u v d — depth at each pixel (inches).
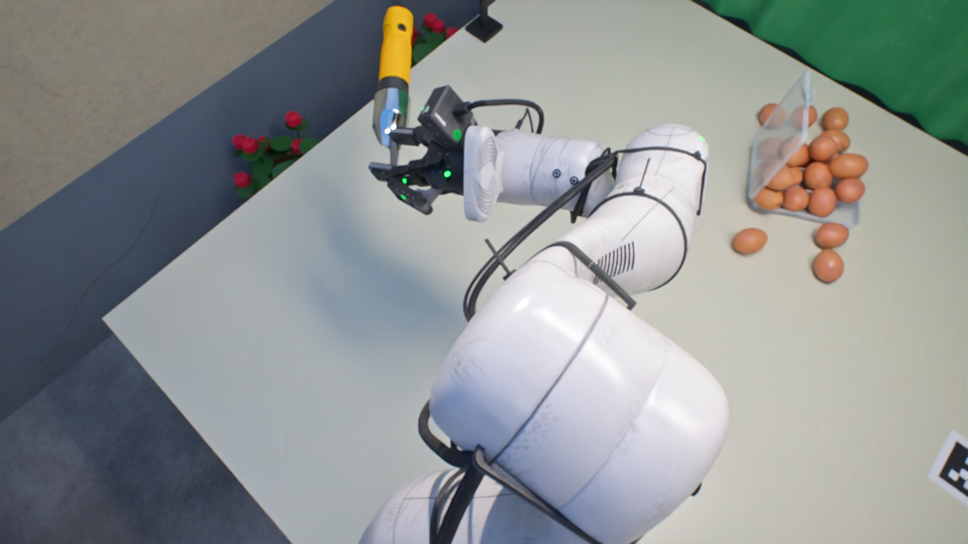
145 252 63.73
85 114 48.56
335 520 32.45
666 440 7.81
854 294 37.74
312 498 32.96
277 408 35.15
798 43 46.04
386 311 37.71
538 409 7.95
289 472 33.57
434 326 37.23
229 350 36.75
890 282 38.06
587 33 47.85
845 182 38.51
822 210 38.78
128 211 58.39
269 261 39.37
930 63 39.89
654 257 13.51
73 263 57.45
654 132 18.81
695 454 7.84
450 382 8.36
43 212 51.46
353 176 42.20
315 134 72.39
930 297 37.57
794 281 38.19
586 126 43.81
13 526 59.45
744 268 38.64
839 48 43.50
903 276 38.22
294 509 32.73
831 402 34.82
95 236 57.34
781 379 35.45
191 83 54.30
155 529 59.13
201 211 66.13
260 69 59.33
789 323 36.96
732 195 41.05
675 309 37.48
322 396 35.42
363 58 69.98
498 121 44.13
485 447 8.44
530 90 45.37
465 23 81.17
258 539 58.59
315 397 35.40
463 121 21.74
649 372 8.21
